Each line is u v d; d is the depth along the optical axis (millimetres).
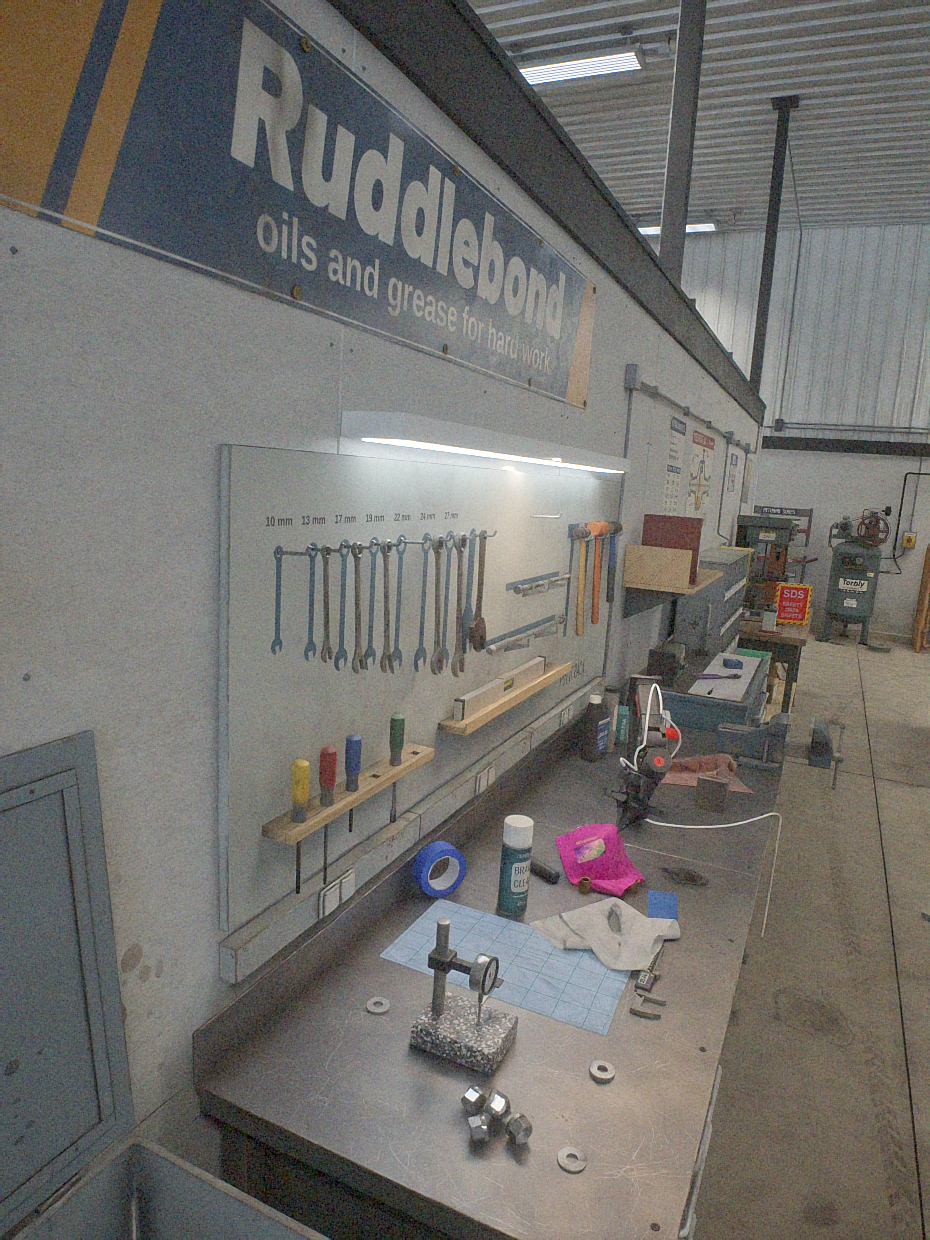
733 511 6736
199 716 1154
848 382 10755
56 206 833
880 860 4107
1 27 746
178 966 1182
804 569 11287
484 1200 1018
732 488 6438
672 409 3886
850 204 9758
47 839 904
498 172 1794
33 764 884
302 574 1295
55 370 866
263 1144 1258
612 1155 1102
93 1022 969
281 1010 1365
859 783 5239
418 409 1614
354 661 1400
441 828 2012
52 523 891
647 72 7000
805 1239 1929
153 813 1096
